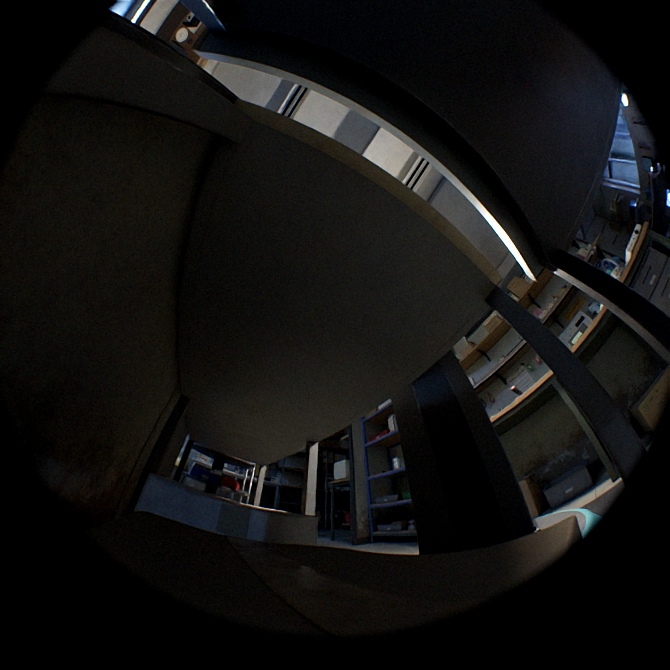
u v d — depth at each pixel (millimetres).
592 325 535
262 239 274
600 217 1635
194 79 78
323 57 141
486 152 171
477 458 310
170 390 489
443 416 470
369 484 1608
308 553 86
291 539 152
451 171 221
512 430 1040
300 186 240
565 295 966
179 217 263
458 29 86
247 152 214
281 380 436
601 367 559
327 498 2744
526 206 198
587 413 81
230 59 146
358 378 428
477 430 367
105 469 130
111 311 172
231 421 601
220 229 265
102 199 104
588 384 96
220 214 254
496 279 350
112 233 137
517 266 2203
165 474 545
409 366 410
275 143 210
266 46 135
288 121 227
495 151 168
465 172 219
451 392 510
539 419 874
